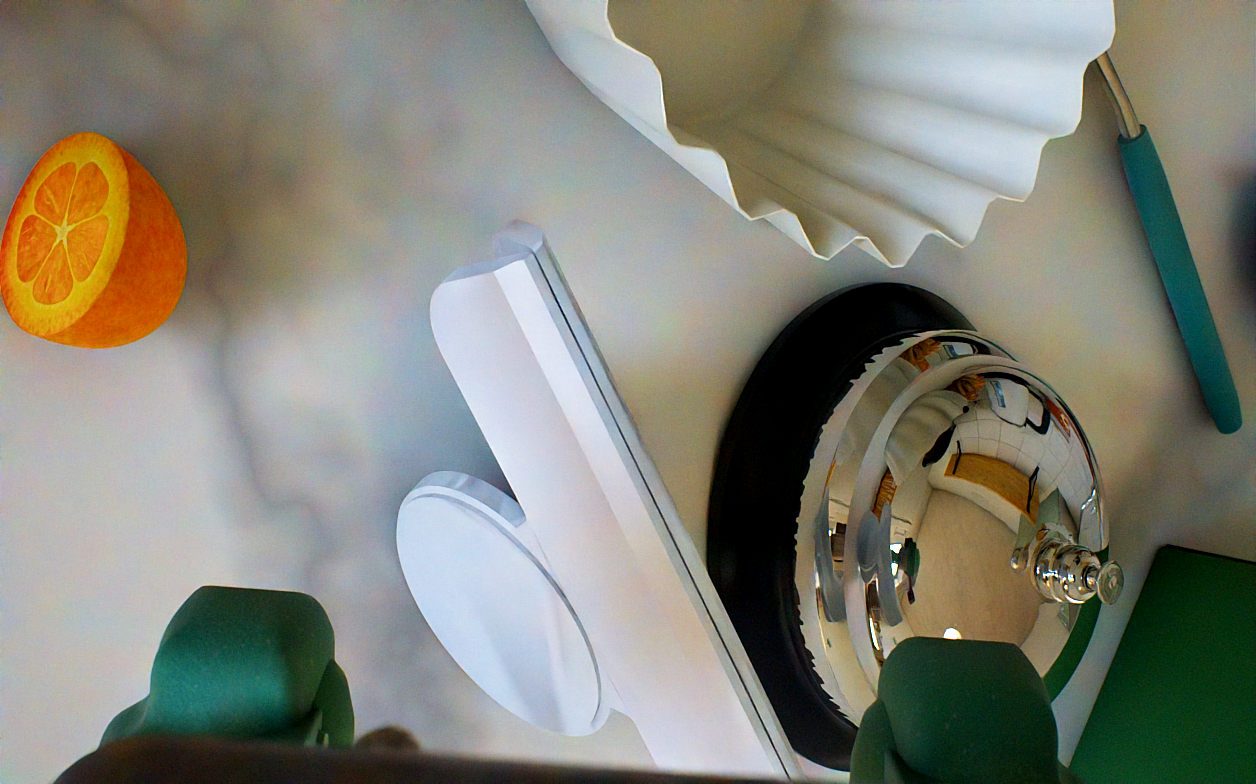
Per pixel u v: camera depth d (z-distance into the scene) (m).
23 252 0.198
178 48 0.216
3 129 0.204
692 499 0.274
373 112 0.234
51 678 0.212
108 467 0.214
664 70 0.264
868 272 0.295
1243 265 0.363
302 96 0.227
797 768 0.207
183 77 0.217
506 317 0.183
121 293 0.191
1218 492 0.363
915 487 0.252
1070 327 0.329
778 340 0.280
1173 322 0.349
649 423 0.267
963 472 0.252
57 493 0.211
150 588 0.219
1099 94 0.330
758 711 0.202
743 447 0.272
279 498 0.229
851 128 0.260
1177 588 0.341
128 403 0.215
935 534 0.250
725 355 0.276
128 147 0.213
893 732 0.134
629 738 0.269
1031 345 0.322
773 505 0.270
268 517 0.228
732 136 0.261
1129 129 0.322
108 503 0.215
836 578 0.259
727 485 0.272
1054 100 0.244
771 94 0.274
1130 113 0.321
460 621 0.235
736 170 0.241
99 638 0.215
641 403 0.266
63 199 0.197
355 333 0.235
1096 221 0.332
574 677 0.221
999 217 0.314
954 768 0.128
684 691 0.204
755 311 0.279
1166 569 0.346
